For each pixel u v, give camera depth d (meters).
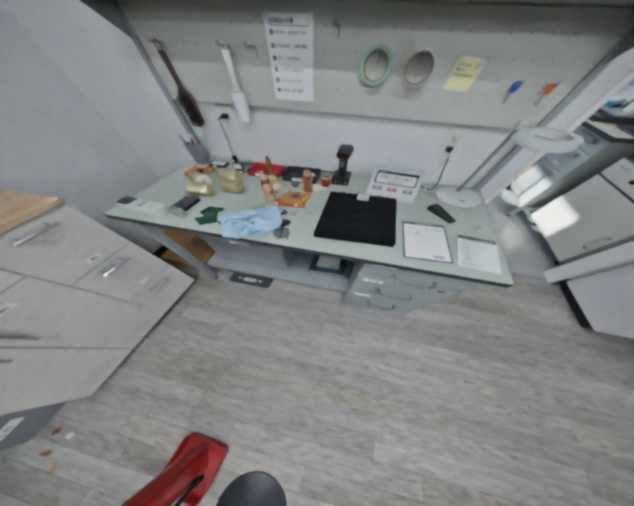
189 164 1.016
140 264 0.989
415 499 0.809
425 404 1.013
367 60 0.599
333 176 0.891
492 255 0.641
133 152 1.183
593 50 0.495
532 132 0.525
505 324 1.298
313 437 0.923
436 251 0.655
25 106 0.789
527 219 2.025
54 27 0.712
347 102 0.708
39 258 0.656
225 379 1.064
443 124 0.729
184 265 1.551
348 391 1.042
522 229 1.921
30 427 0.876
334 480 0.837
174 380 1.056
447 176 0.911
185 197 0.805
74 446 0.886
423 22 0.512
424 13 0.499
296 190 0.880
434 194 0.884
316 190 0.877
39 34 0.742
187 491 0.701
